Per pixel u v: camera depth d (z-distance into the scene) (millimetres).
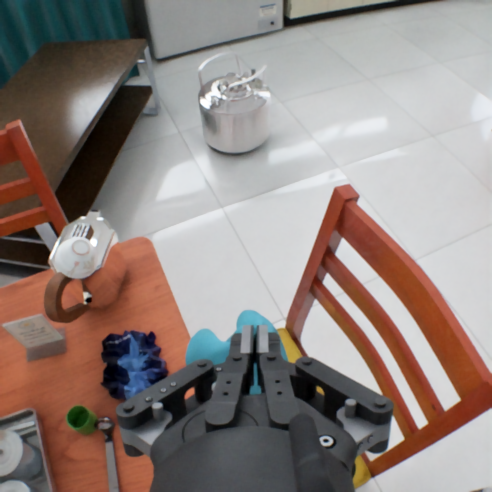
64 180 1812
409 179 1947
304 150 2090
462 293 1572
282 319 1551
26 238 1417
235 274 1675
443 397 1339
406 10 3095
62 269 625
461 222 1781
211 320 1560
